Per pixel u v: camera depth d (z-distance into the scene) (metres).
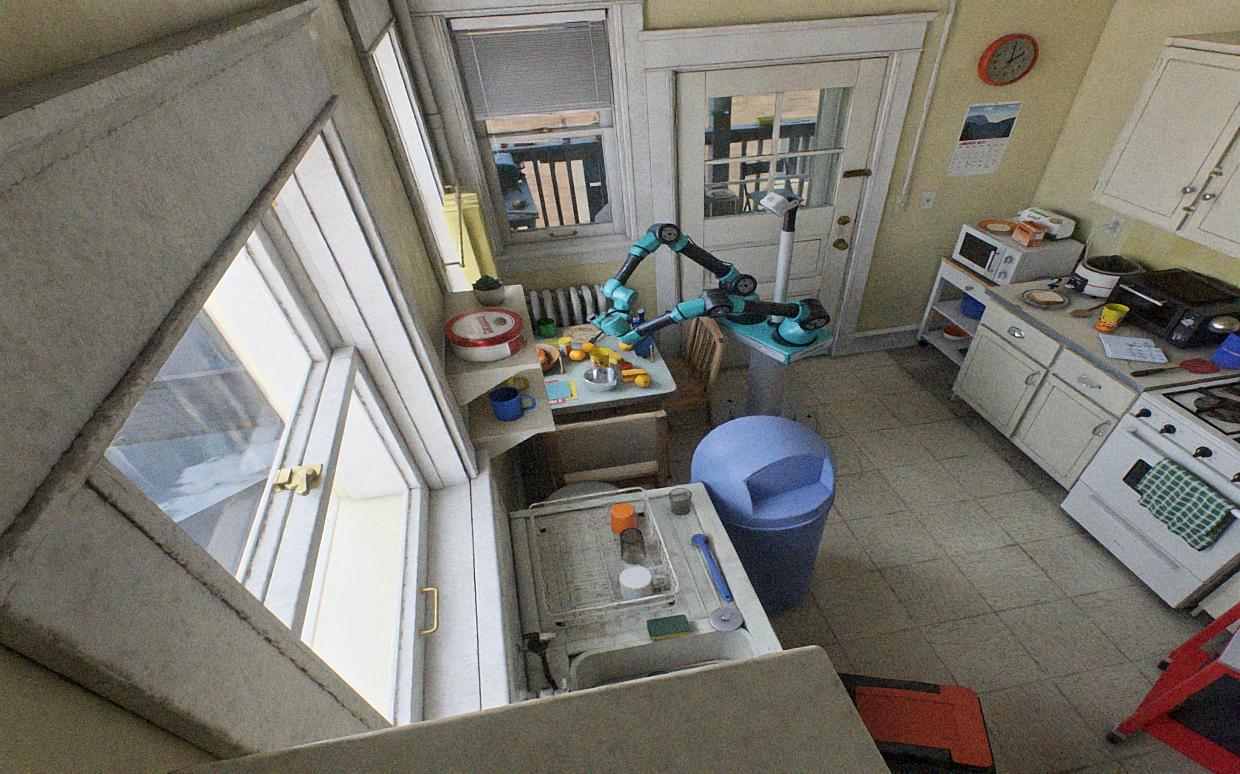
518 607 1.710
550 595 1.749
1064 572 2.688
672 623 1.618
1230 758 1.897
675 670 1.720
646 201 3.086
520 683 1.431
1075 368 2.720
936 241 3.622
